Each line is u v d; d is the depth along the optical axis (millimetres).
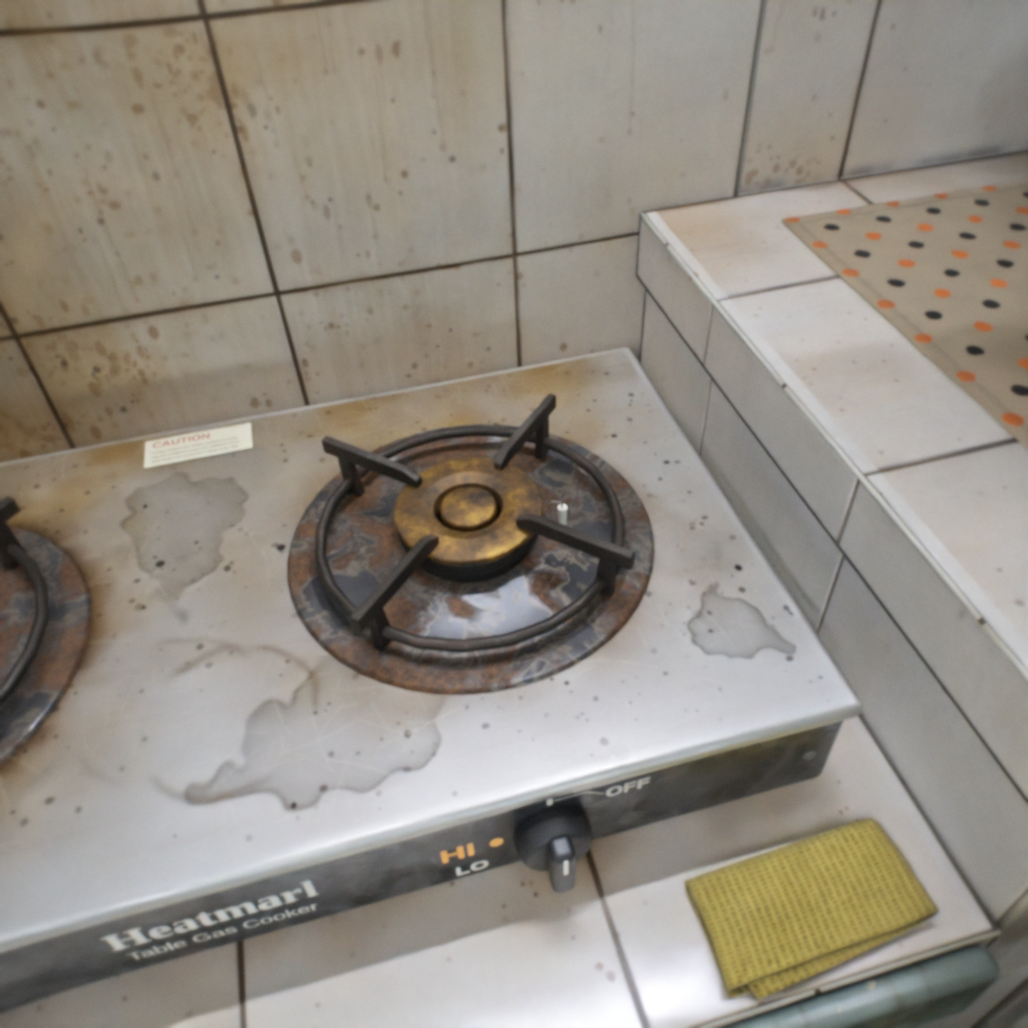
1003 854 451
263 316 709
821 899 470
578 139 678
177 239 649
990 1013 642
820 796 524
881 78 710
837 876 479
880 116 733
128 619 515
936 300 614
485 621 502
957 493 477
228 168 624
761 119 707
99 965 434
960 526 459
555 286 761
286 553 549
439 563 503
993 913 471
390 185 663
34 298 649
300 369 749
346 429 636
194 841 416
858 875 479
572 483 585
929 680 484
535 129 663
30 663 478
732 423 662
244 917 440
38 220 613
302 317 718
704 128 699
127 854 412
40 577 519
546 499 574
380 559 540
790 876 480
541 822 443
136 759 448
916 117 743
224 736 456
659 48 647
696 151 711
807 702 458
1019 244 667
